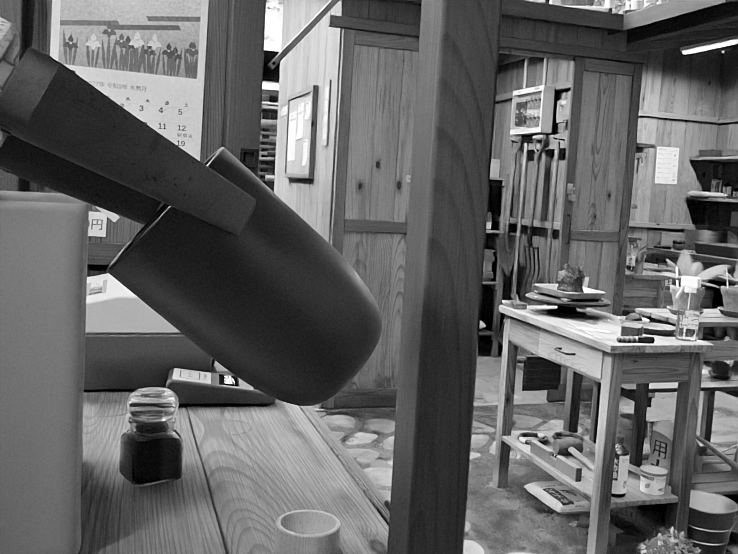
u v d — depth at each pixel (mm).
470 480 3310
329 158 4177
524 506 3068
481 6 613
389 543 682
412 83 4171
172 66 1664
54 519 702
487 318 6130
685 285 2638
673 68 6524
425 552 645
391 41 4106
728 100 6606
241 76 1659
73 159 311
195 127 1690
